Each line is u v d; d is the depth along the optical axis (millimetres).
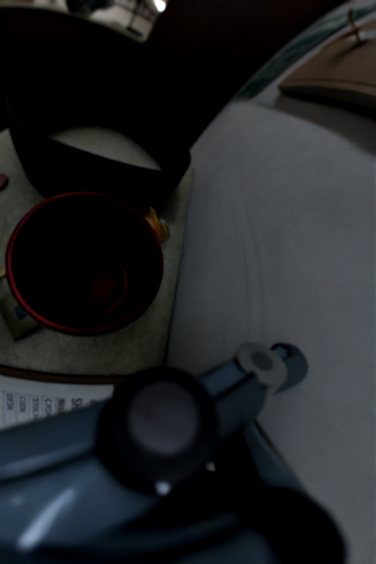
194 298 152
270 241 87
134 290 112
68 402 80
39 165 60
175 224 209
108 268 130
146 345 143
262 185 102
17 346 69
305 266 61
